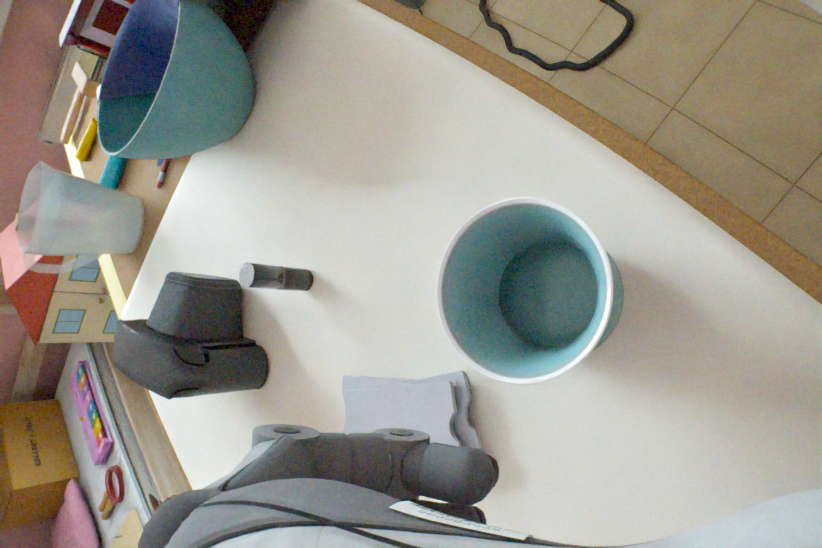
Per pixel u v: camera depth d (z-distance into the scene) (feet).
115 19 2.203
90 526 5.059
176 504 0.192
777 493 0.674
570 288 0.890
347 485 0.178
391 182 1.197
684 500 0.755
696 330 0.775
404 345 1.134
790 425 0.674
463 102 1.092
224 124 1.461
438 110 1.131
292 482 0.181
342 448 0.357
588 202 0.907
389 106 1.223
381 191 1.213
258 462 0.264
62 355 6.520
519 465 0.943
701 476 0.744
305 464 0.315
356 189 1.264
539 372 0.676
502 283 0.915
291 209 1.413
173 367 1.172
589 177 0.909
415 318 1.122
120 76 1.498
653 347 0.816
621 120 3.357
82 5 2.017
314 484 0.176
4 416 5.534
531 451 0.932
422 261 1.124
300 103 1.437
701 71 3.029
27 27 3.792
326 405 1.267
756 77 2.817
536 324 0.921
